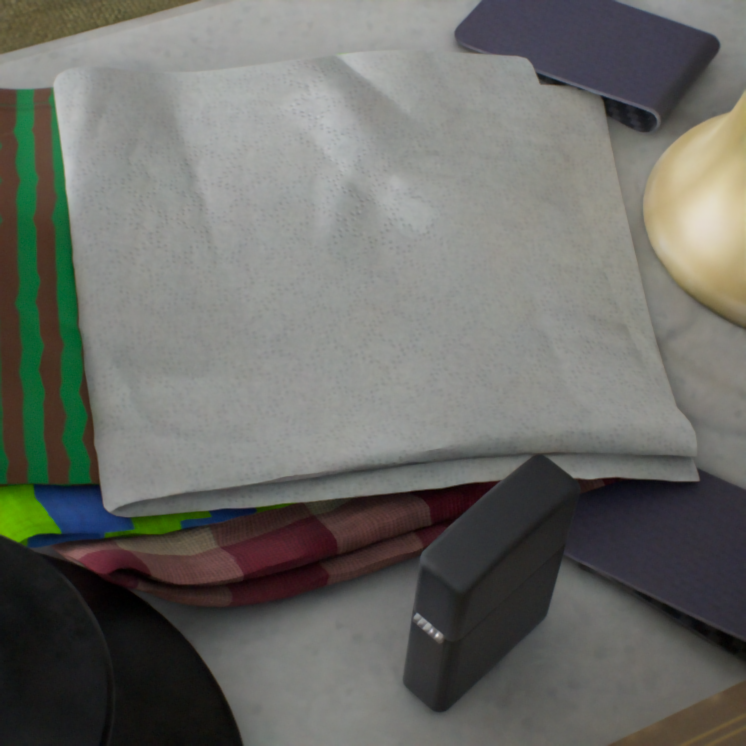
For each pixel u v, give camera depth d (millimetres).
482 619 379
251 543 416
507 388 435
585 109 514
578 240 479
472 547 363
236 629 412
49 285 452
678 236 480
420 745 398
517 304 455
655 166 503
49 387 433
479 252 463
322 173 475
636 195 500
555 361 446
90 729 324
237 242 459
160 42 525
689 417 455
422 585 368
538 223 478
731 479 445
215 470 412
